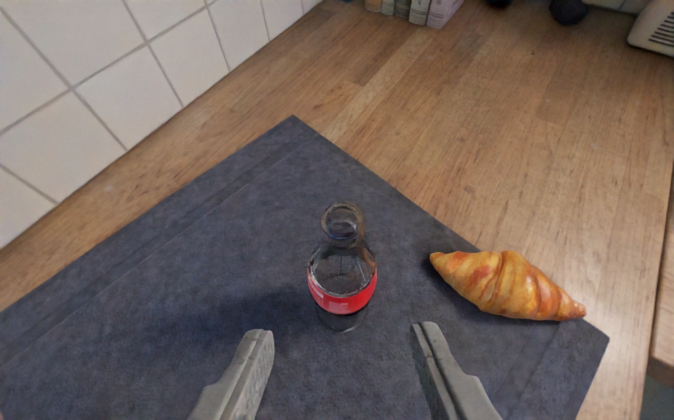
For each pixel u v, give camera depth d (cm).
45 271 34.0
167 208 37.3
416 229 34.7
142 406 26.6
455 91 47.3
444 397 9.2
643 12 51.3
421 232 34.5
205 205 37.4
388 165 40.2
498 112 44.6
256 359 11.6
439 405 9.4
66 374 28.2
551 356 27.6
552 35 54.2
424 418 25.5
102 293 32.0
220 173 39.9
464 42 54.0
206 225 35.9
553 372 26.9
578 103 45.0
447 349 11.5
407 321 29.6
